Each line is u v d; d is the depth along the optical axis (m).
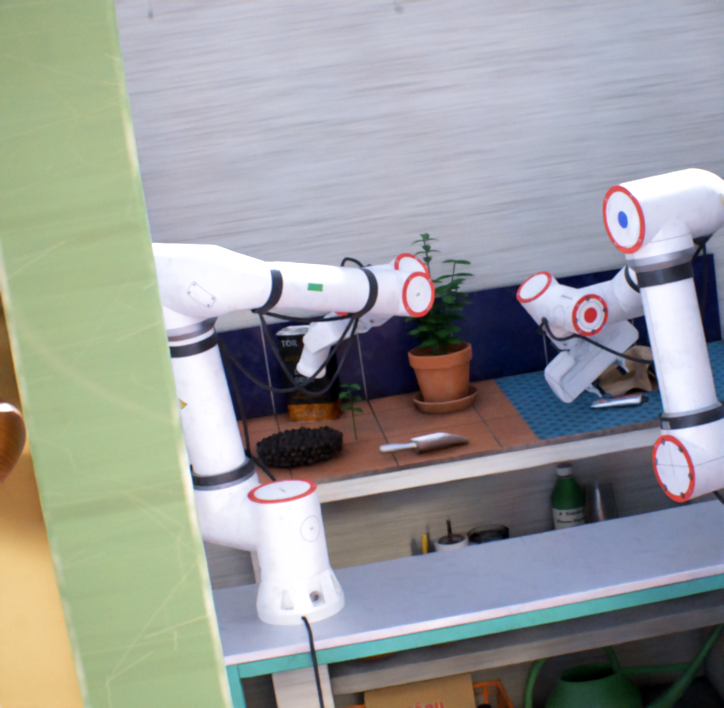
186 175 3.744
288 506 2.918
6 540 1.290
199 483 3.011
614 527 3.203
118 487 0.460
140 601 0.467
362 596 3.035
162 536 0.465
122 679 0.470
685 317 2.967
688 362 2.970
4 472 1.180
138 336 0.453
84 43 0.437
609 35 3.818
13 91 0.436
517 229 3.873
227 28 3.696
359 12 3.730
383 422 3.697
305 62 3.734
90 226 0.446
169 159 3.732
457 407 3.702
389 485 3.404
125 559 0.464
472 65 3.788
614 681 3.751
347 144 3.782
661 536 3.125
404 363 3.885
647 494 4.040
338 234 3.818
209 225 3.773
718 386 3.622
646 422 3.452
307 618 2.944
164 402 0.458
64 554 0.461
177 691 0.474
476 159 3.829
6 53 0.434
